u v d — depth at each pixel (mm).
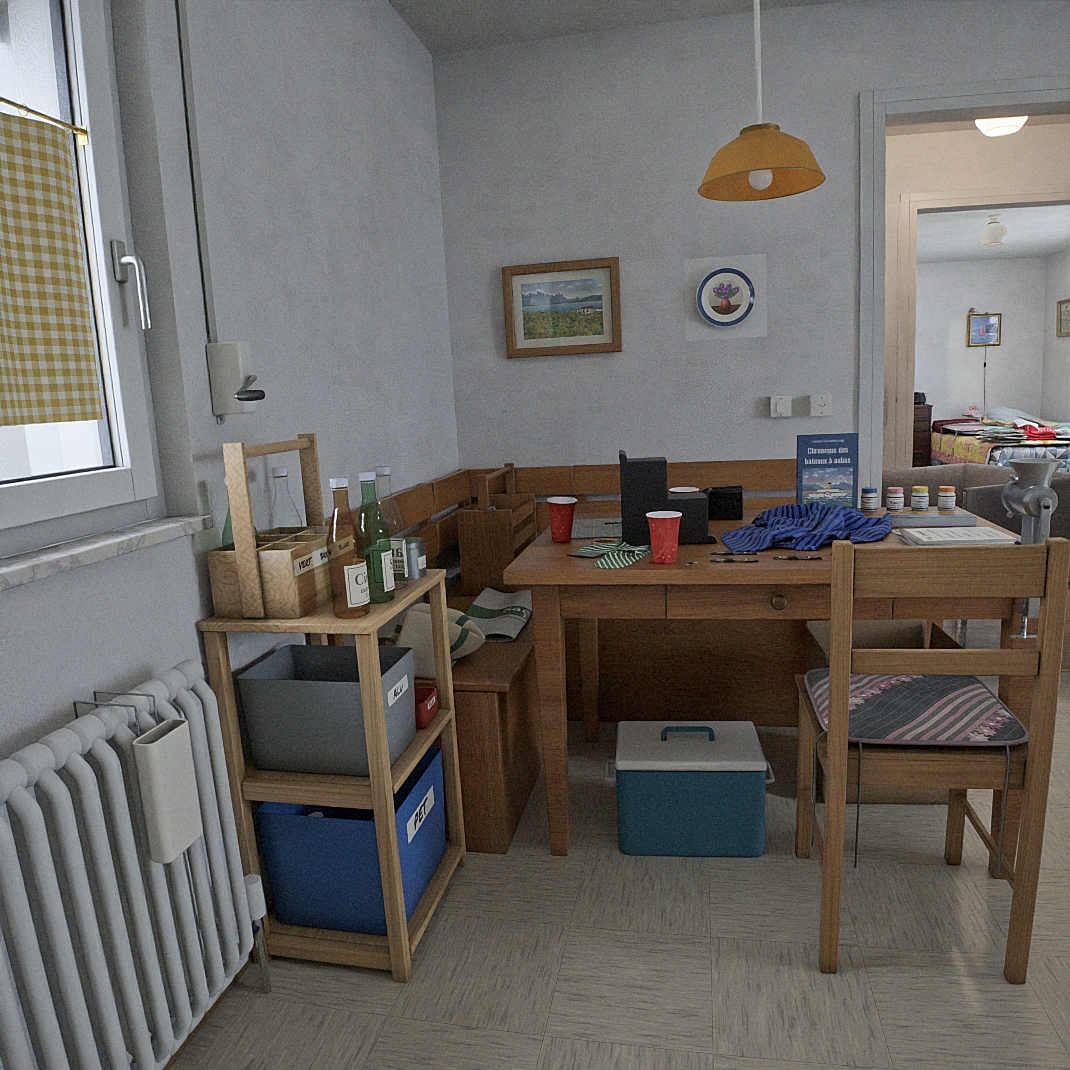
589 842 1931
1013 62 2408
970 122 3728
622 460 1854
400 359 2449
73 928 1030
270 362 1686
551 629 1760
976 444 6991
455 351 2963
